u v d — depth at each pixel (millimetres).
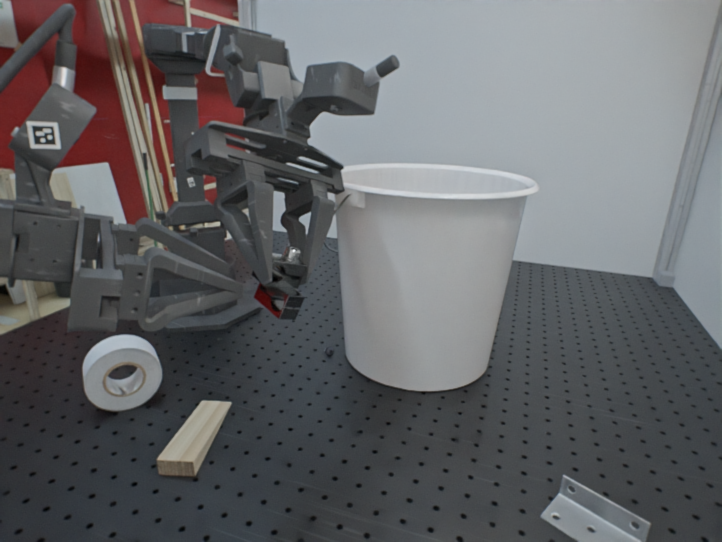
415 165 748
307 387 614
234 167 368
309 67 353
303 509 429
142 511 422
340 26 1126
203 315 788
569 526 418
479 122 1089
